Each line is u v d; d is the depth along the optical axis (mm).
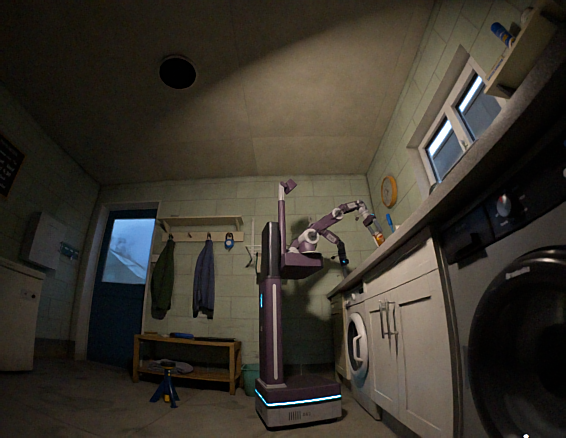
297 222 2829
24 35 1087
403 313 891
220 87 1906
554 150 289
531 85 268
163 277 2422
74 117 1963
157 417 1115
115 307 2586
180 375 1849
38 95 1620
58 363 1765
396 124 2107
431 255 701
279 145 2611
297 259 1499
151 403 1340
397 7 1267
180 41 1489
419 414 655
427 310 717
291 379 1443
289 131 2423
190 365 2135
